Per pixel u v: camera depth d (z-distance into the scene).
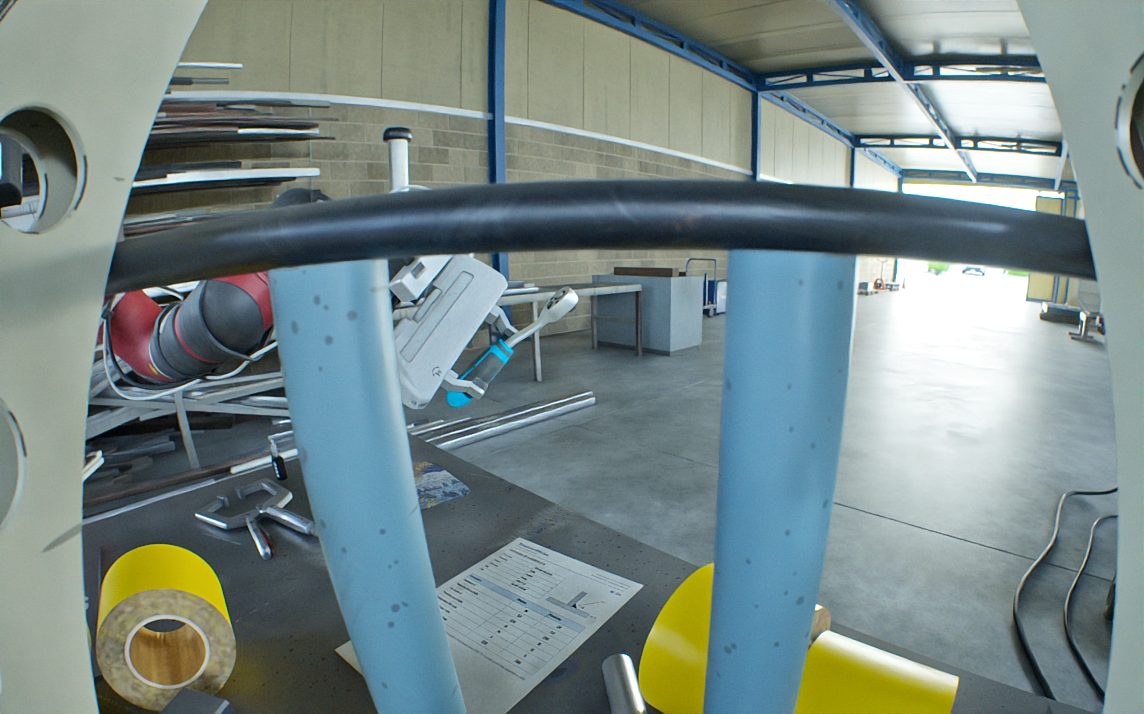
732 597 0.209
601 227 0.166
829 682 0.305
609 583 0.630
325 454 0.184
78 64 0.120
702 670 0.357
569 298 0.606
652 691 0.387
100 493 2.058
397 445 0.204
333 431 0.182
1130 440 0.144
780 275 0.163
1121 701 0.133
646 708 0.445
